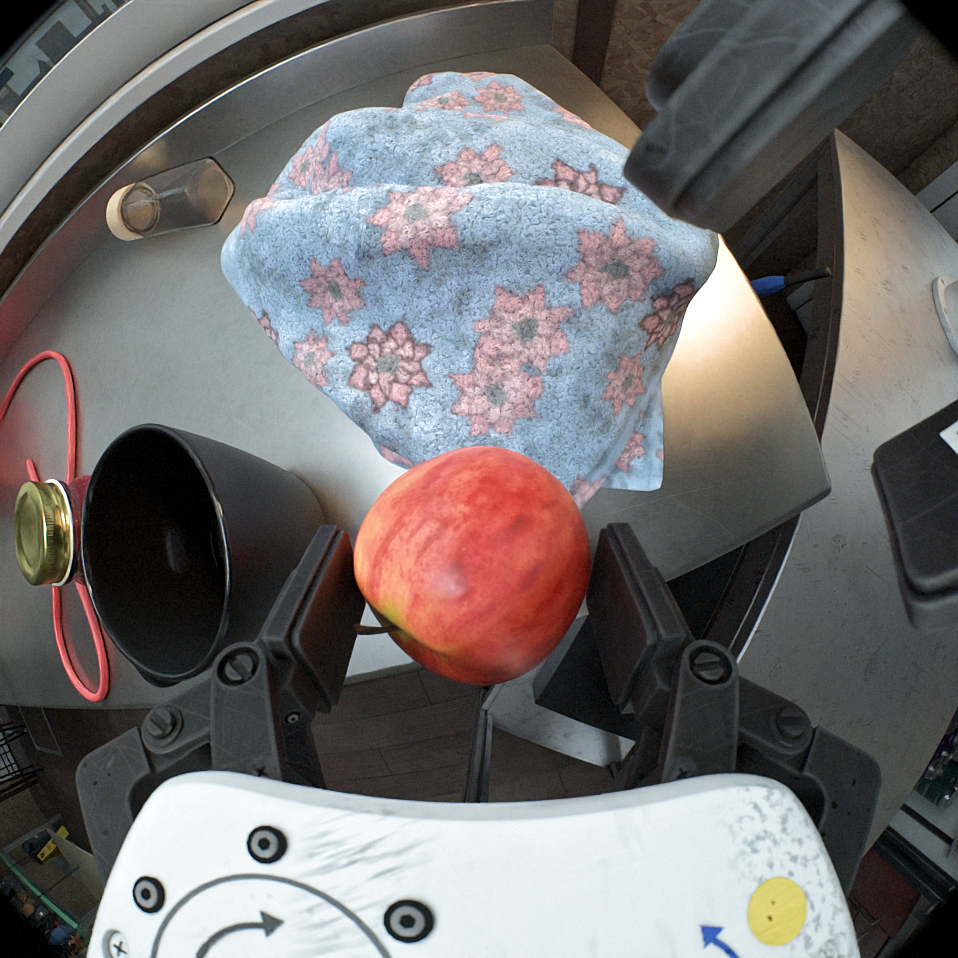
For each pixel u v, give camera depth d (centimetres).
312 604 7.2
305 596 7.3
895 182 22.1
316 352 14.7
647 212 11.2
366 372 14.4
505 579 7.3
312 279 13.0
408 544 7.5
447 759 101.6
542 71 19.1
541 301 12.0
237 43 13.6
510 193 9.9
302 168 16.1
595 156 10.7
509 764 100.2
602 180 11.0
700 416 16.6
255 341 18.5
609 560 8.8
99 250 21.1
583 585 9.0
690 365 16.8
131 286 20.0
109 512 10.6
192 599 13.8
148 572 12.3
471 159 10.6
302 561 8.1
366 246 11.3
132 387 19.1
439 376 14.1
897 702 18.6
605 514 16.6
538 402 13.7
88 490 9.4
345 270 12.3
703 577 77.1
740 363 16.6
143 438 9.9
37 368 20.8
